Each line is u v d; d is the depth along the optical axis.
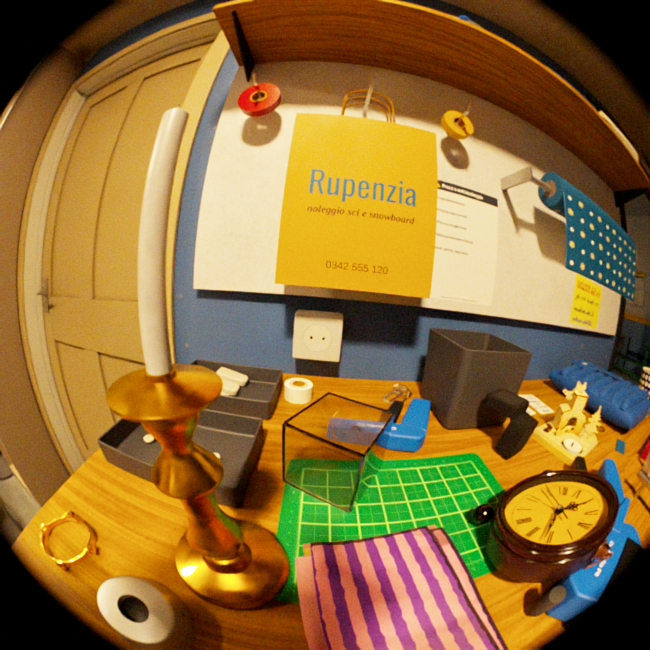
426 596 0.085
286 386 0.391
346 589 0.099
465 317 0.489
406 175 0.343
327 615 0.076
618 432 0.211
